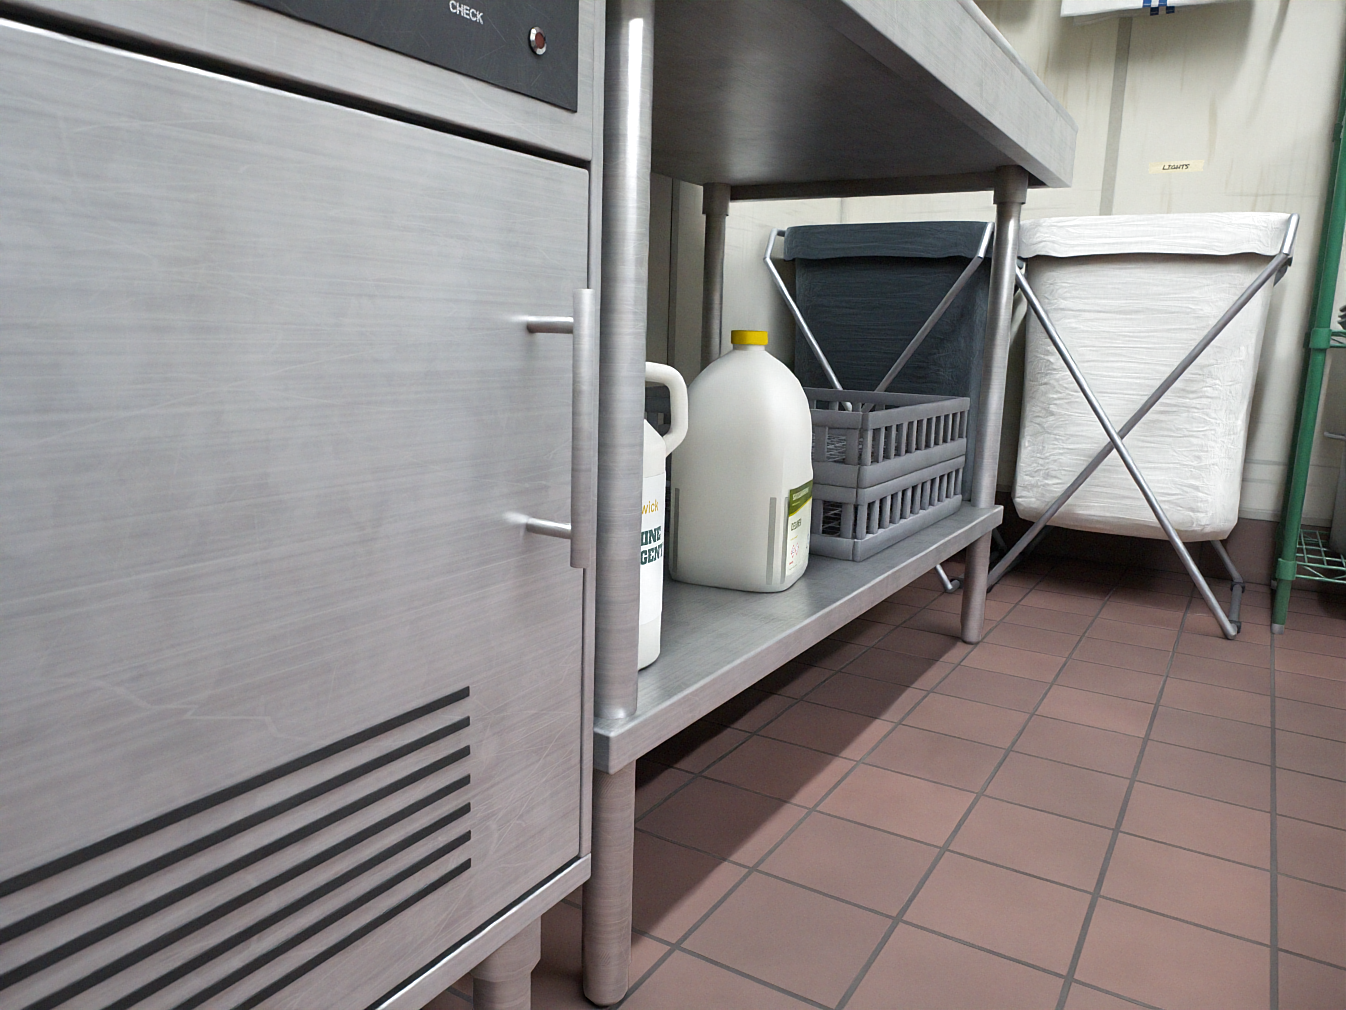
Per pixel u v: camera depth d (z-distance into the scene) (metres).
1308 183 2.161
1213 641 1.860
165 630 0.393
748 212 2.273
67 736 0.365
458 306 0.513
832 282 2.265
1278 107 2.171
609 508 0.722
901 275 2.175
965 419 1.675
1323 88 2.123
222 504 0.409
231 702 0.424
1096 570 2.415
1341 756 1.348
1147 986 0.852
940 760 1.299
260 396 0.418
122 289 0.362
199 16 0.375
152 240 0.370
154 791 0.398
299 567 0.446
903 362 2.147
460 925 0.575
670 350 2.048
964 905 0.967
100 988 0.388
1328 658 1.777
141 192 0.364
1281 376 2.239
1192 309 1.887
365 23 0.438
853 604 1.143
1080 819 1.149
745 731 1.375
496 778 0.588
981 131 1.248
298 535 0.443
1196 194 2.278
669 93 1.215
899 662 1.687
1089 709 1.496
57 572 0.355
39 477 0.345
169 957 0.412
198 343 0.391
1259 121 2.193
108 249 0.356
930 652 1.746
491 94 0.515
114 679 0.378
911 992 0.836
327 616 0.463
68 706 0.364
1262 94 2.183
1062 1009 0.820
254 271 0.408
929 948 0.897
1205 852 1.082
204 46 0.378
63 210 0.341
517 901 0.628
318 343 0.440
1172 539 1.893
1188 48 2.245
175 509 0.391
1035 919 0.947
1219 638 1.881
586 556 0.565
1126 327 1.956
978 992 0.838
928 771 1.265
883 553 1.354
